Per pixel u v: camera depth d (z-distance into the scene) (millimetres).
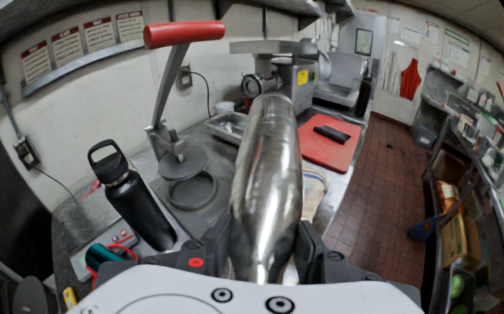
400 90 2340
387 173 1682
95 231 301
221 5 606
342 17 1721
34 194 312
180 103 745
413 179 1536
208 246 81
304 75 694
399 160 1855
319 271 67
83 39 310
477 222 485
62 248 284
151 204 269
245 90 648
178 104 739
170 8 477
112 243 304
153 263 60
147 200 257
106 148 546
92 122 466
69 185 448
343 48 2182
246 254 94
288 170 127
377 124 2765
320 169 526
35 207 319
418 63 1810
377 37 1687
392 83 2432
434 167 1234
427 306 469
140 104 598
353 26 1844
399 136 2390
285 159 133
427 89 1891
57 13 178
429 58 1574
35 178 315
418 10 1169
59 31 223
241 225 105
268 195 111
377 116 3022
